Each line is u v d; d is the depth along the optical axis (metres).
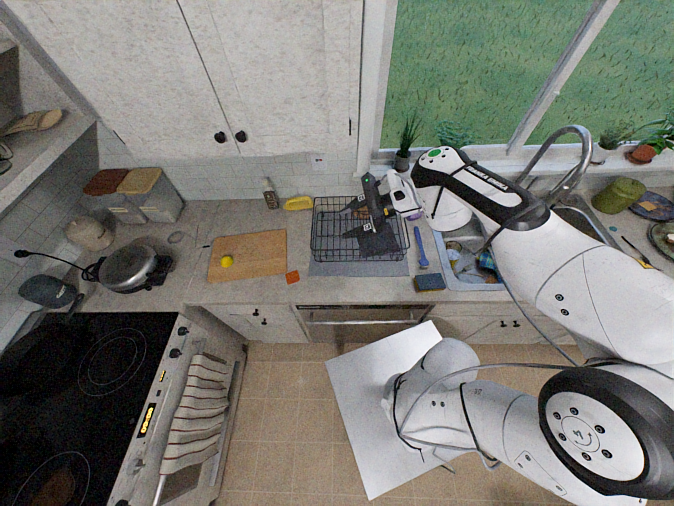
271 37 0.534
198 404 1.021
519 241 0.324
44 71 0.839
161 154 0.776
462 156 0.420
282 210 1.309
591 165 1.129
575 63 0.869
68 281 1.131
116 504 0.734
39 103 0.949
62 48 0.551
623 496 0.258
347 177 1.234
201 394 1.049
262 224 1.261
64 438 0.793
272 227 1.246
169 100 0.647
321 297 1.020
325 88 0.616
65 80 0.896
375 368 0.876
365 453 0.748
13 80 0.884
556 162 1.165
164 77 0.602
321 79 0.600
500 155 1.203
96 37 0.540
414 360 0.884
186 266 1.142
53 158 0.857
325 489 1.365
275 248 1.145
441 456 0.735
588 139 0.810
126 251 1.069
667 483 0.190
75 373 0.901
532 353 1.688
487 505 1.298
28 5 0.494
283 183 1.273
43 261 1.067
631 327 0.240
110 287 0.998
